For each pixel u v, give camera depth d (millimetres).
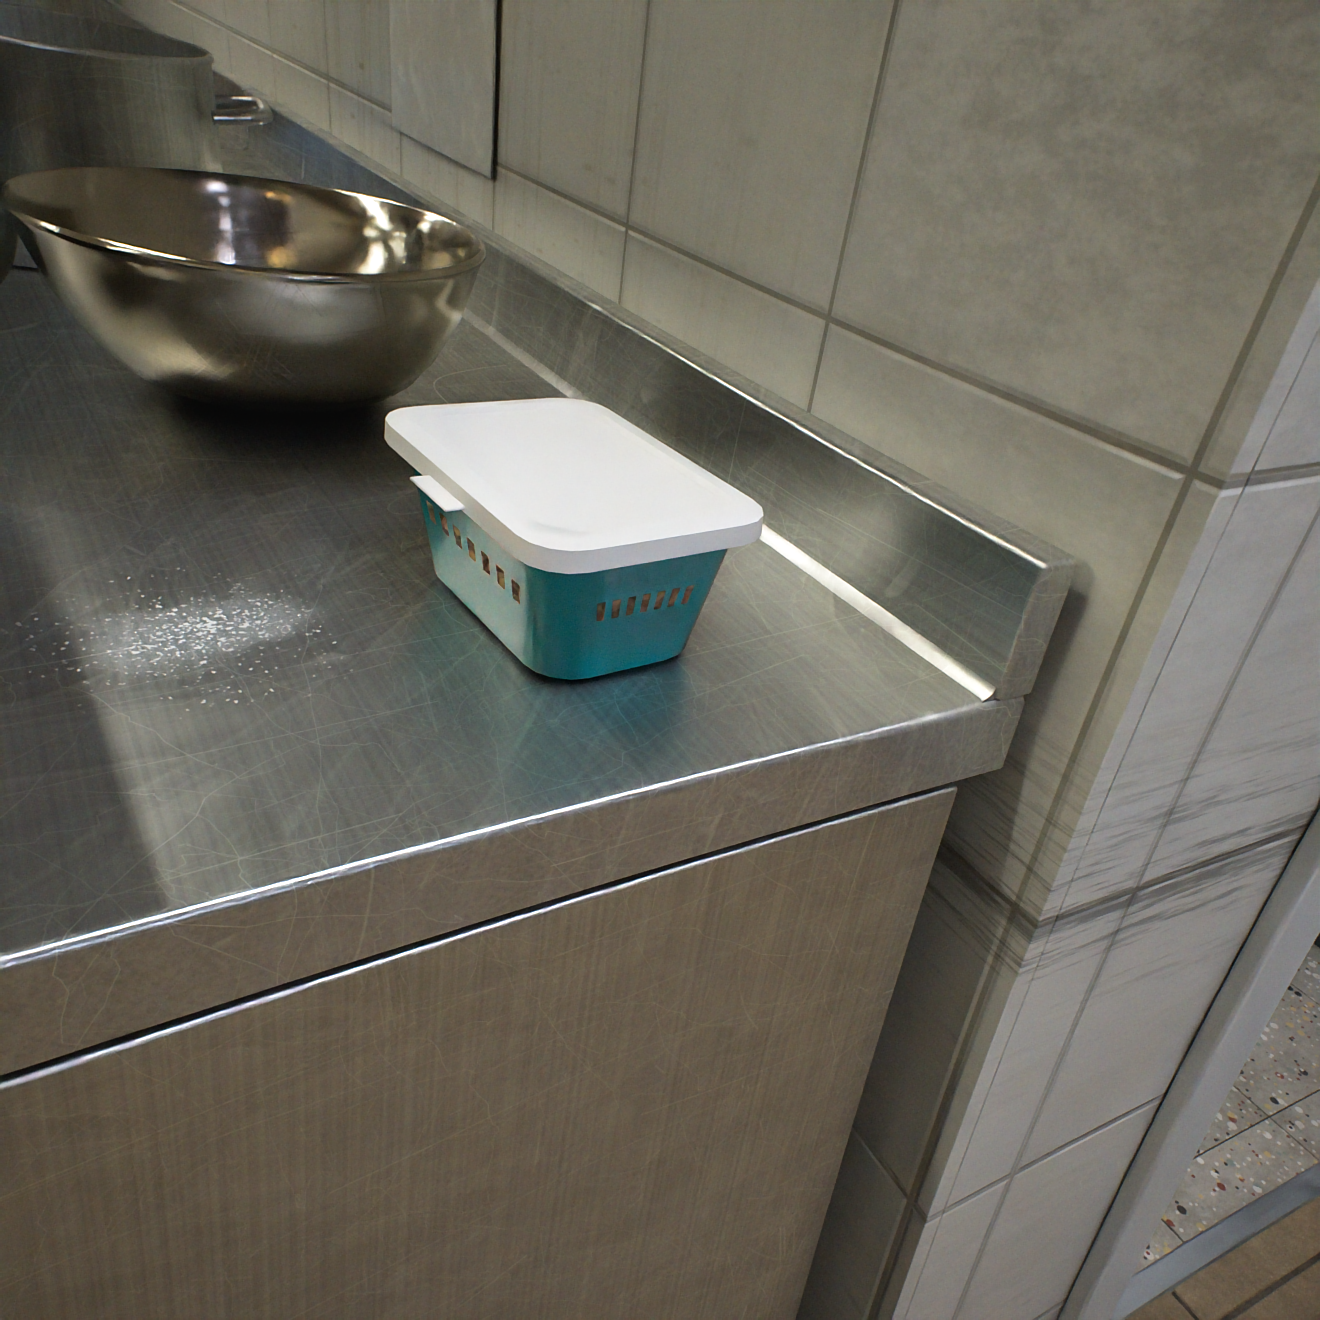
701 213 595
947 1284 629
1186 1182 1334
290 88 1199
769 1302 599
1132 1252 735
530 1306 471
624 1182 463
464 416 445
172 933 284
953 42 438
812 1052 493
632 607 388
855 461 478
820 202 514
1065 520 423
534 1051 388
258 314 506
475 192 842
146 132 749
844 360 515
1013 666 422
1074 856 454
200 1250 349
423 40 863
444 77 841
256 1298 375
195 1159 329
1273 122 343
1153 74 372
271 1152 344
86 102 718
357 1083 348
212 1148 330
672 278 629
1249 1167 1366
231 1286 365
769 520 537
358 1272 397
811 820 405
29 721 342
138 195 637
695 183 596
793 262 536
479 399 664
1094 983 530
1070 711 435
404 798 331
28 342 631
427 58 862
